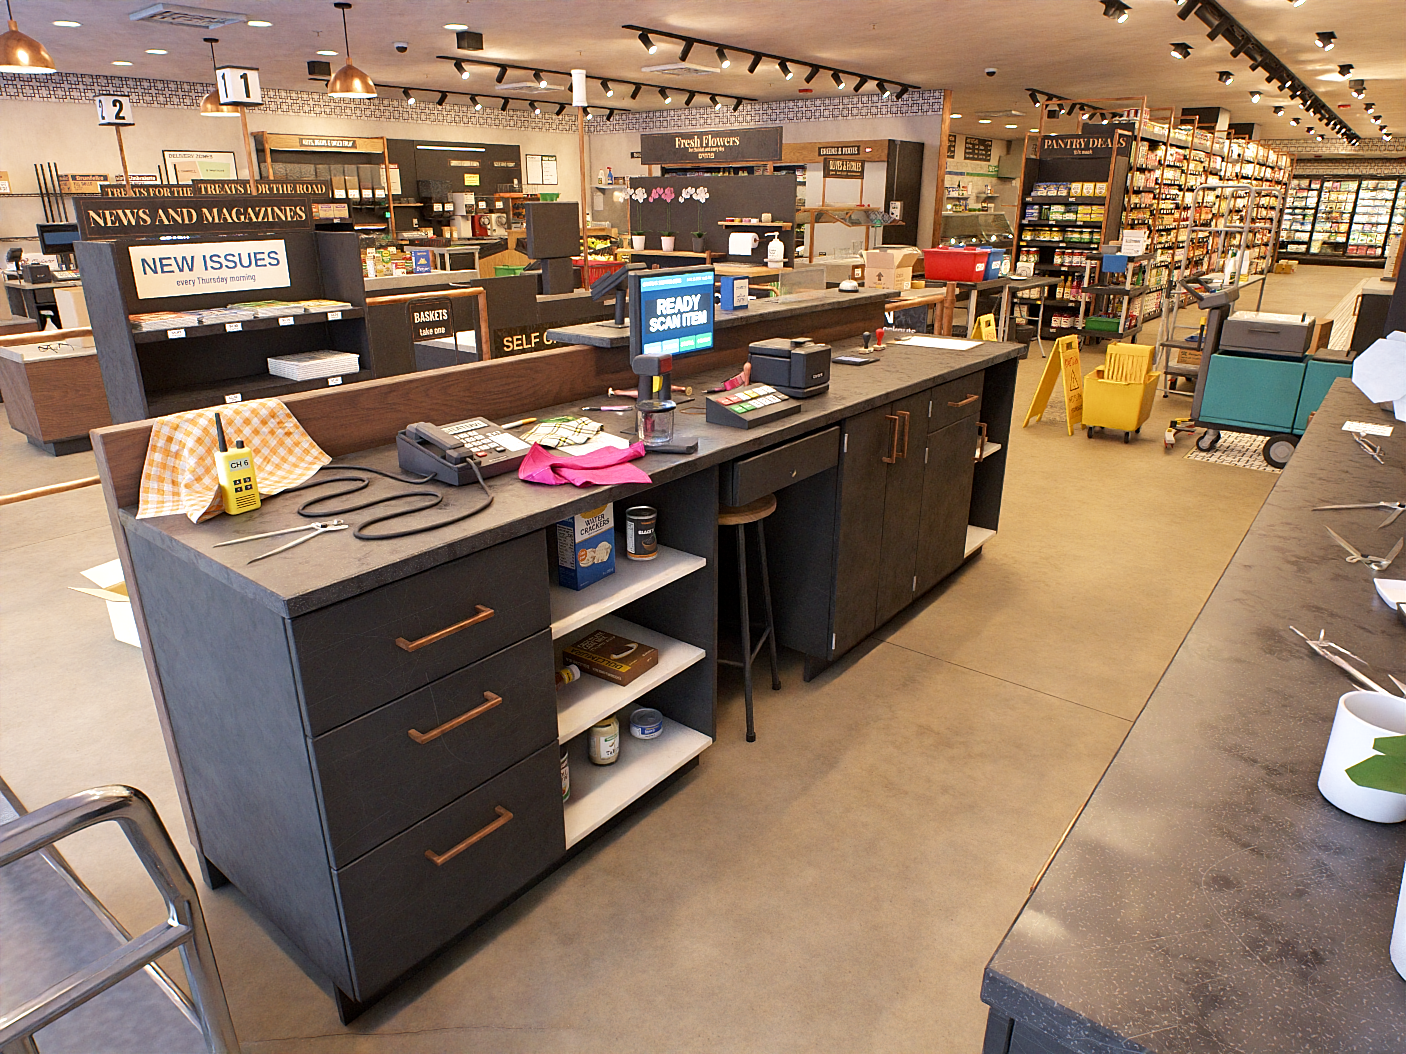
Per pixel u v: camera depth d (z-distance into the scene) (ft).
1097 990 2.055
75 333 11.264
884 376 9.221
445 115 42.011
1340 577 4.321
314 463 6.072
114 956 2.952
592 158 49.565
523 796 5.724
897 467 9.084
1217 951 2.158
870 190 36.788
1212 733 3.055
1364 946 2.162
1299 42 24.591
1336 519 5.115
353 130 38.707
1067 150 30.417
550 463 6.172
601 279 8.566
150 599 5.405
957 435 10.171
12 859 2.307
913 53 27.663
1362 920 2.242
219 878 6.360
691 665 7.444
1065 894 2.346
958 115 47.904
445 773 5.152
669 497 7.075
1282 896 2.327
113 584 9.873
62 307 17.607
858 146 36.389
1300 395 16.111
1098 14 21.477
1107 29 23.349
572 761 7.205
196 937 3.142
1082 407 19.101
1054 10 21.110
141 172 32.679
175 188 29.756
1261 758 2.914
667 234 25.504
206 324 11.246
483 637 5.157
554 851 6.094
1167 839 2.546
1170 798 2.722
